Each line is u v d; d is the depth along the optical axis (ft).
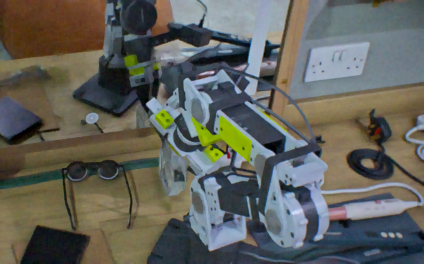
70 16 4.941
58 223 5.324
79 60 5.146
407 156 6.194
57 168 5.744
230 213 4.620
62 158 5.764
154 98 5.340
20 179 5.610
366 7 5.958
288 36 5.539
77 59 5.136
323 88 6.290
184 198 5.615
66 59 5.110
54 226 5.300
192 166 5.265
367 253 5.271
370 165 6.071
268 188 4.167
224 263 4.957
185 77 4.711
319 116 6.351
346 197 5.768
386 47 6.255
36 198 5.489
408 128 6.476
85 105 5.364
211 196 4.719
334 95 6.334
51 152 5.701
